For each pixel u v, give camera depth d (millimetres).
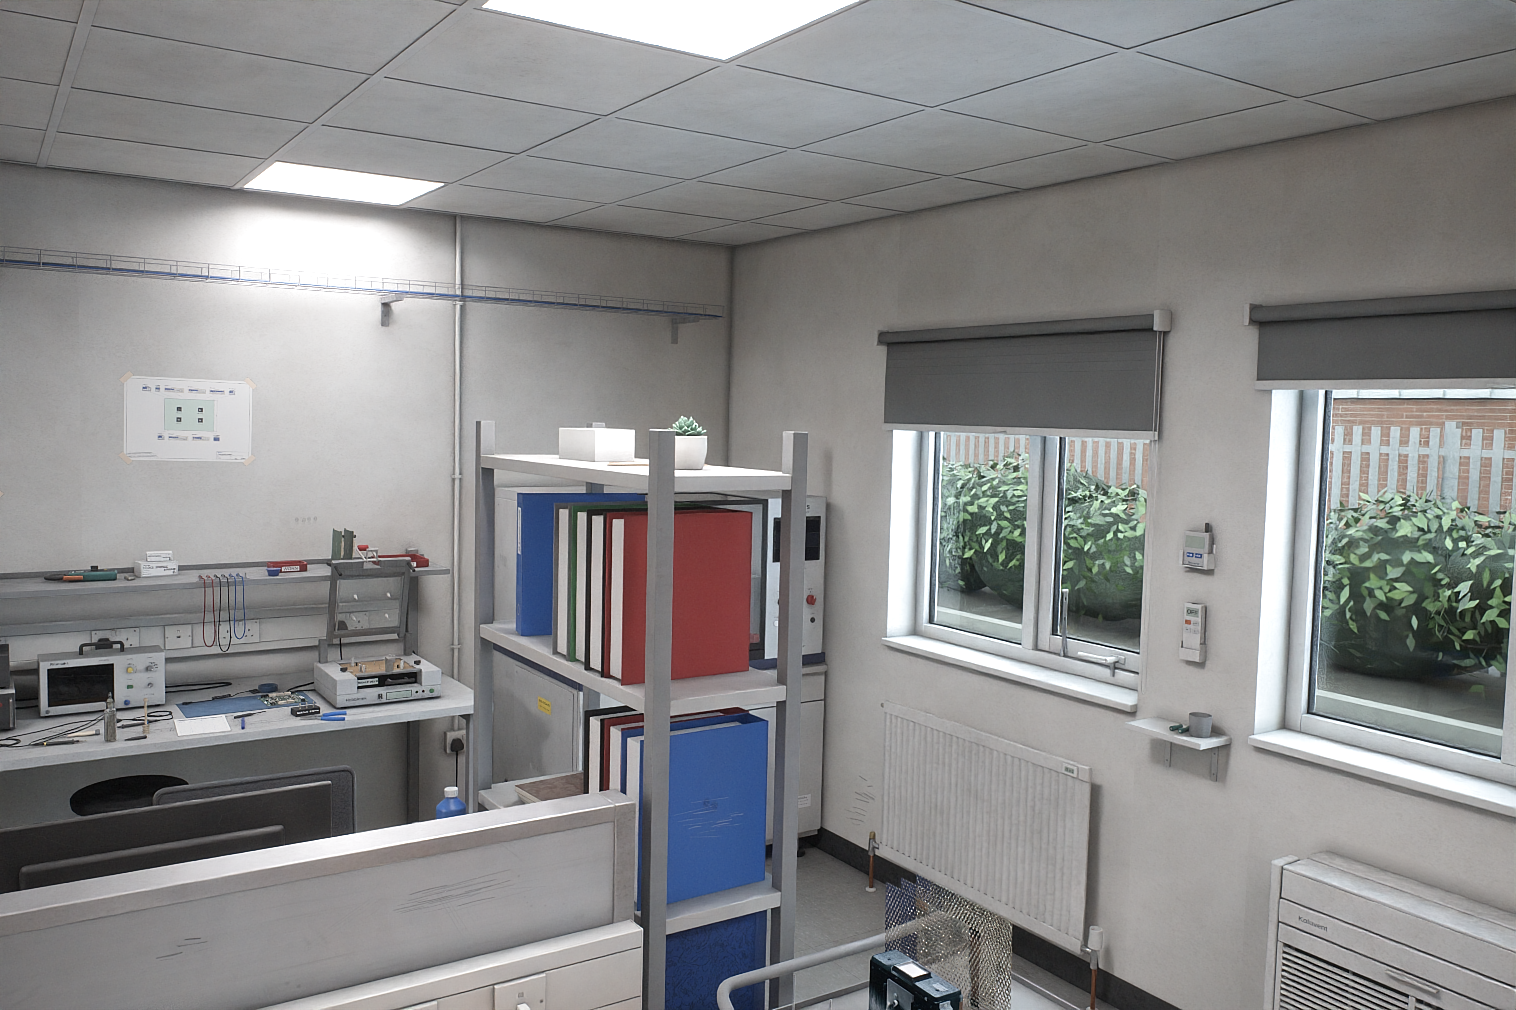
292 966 1782
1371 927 2840
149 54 2665
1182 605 3503
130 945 1657
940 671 4387
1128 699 3695
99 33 2520
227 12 2363
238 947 1737
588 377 5167
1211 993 3443
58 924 1603
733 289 5527
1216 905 3424
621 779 2215
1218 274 3383
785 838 2271
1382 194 2987
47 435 4067
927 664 4446
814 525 4812
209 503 4364
